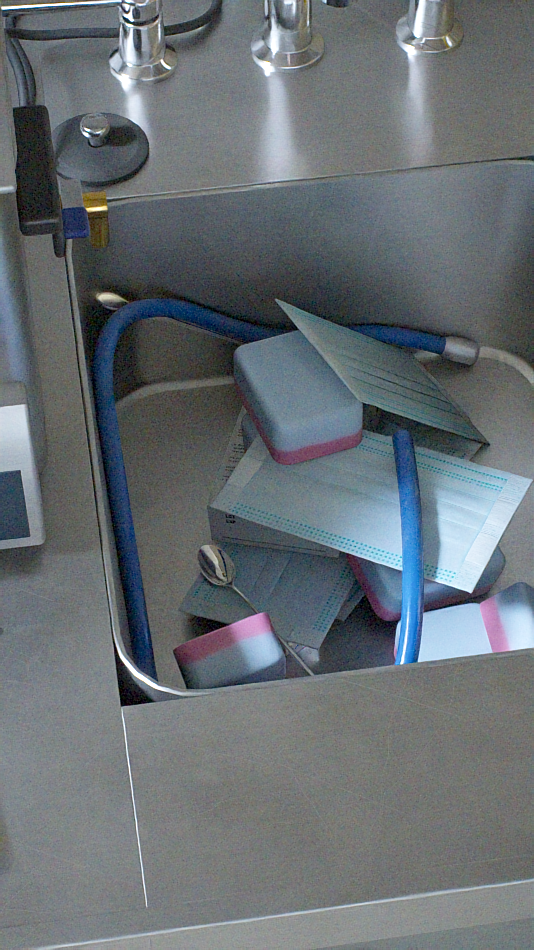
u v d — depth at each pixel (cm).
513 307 135.3
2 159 89.3
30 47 133.1
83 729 99.2
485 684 101.1
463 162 126.2
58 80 131.0
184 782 97.3
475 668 101.7
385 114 129.0
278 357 122.8
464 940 105.5
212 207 125.1
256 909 92.5
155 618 124.0
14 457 99.1
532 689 100.9
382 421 133.7
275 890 93.1
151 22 128.2
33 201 97.9
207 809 96.4
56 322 117.0
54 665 101.6
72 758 98.2
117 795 96.8
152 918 92.2
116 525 118.4
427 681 101.2
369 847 95.1
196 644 112.0
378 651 122.6
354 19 135.2
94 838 95.3
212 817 96.1
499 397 135.9
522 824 96.0
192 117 128.7
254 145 127.0
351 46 133.4
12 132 91.2
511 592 118.0
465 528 116.2
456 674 101.4
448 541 115.7
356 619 124.1
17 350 98.4
